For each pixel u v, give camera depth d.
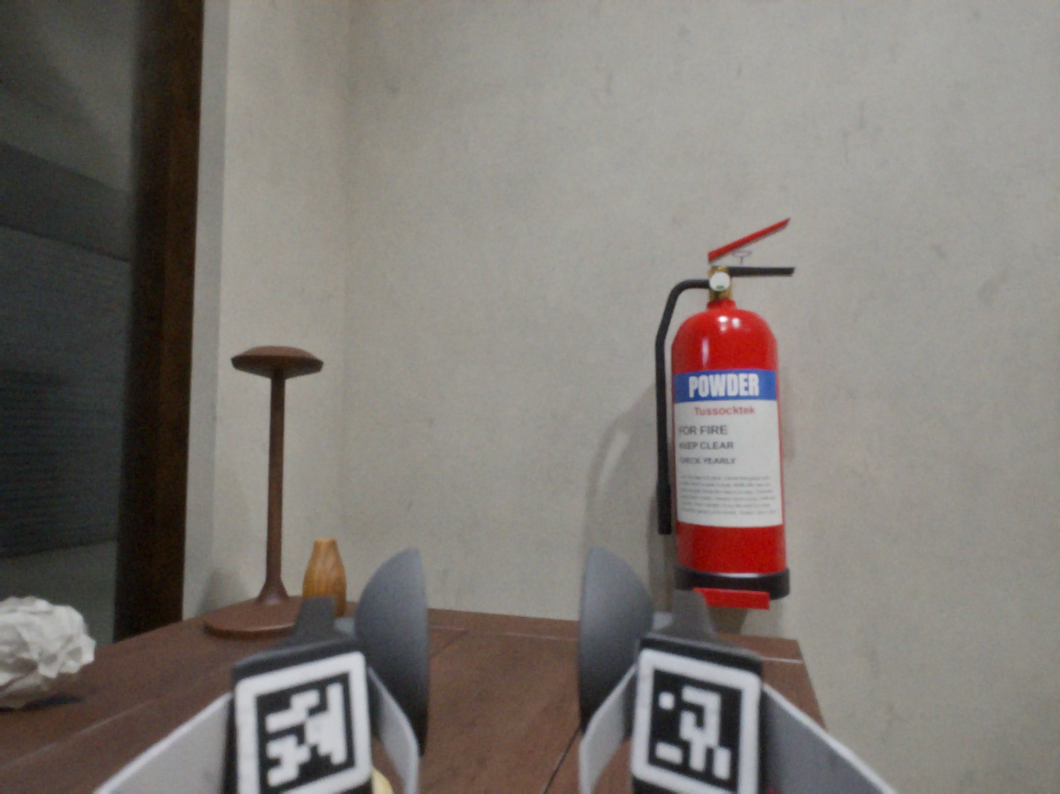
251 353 0.725
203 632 0.704
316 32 1.126
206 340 0.893
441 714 0.485
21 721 0.481
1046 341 0.818
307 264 1.079
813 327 0.911
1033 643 0.799
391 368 1.136
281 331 1.010
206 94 0.929
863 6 0.922
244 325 0.933
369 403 1.145
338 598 0.363
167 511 0.852
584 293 1.028
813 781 0.075
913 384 0.864
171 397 0.864
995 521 0.822
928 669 0.833
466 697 0.517
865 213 0.900
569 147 1.055
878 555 0.862
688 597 0.120
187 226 0.900
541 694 0.522
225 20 0.928
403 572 0.118
